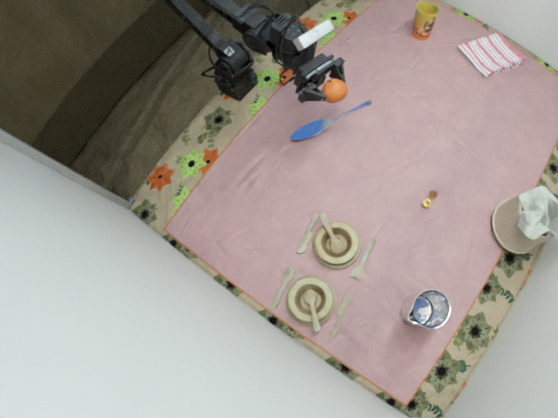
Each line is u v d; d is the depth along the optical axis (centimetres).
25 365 11.6
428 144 86.3
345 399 55.7
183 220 84.2
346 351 80.7
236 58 71.3
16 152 40.5
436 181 85.1
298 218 84.1
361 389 75.8
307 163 85.7
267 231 83.8
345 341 80.9
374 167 85.5
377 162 85.7
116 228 52.9
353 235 79.9
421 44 90.5
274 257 83.1
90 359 16.7
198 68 173.2
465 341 80.8
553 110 88.2
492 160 85.9
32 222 25.4
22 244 20.4
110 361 18.3
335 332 80.3
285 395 37.7
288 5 178.7
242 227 83.9
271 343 59.8
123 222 62.6
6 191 25.3
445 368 80.2
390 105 87.7
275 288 82.3
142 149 167.0
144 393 18.3
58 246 26.3
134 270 39.8
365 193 84.7
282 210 84.3
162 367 23.2
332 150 86.1
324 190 84.8
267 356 49.2
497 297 82.0
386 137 86.5
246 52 72.3
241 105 88.0
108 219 54.2
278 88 88.6
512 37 90.5
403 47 90.3
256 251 83.2
